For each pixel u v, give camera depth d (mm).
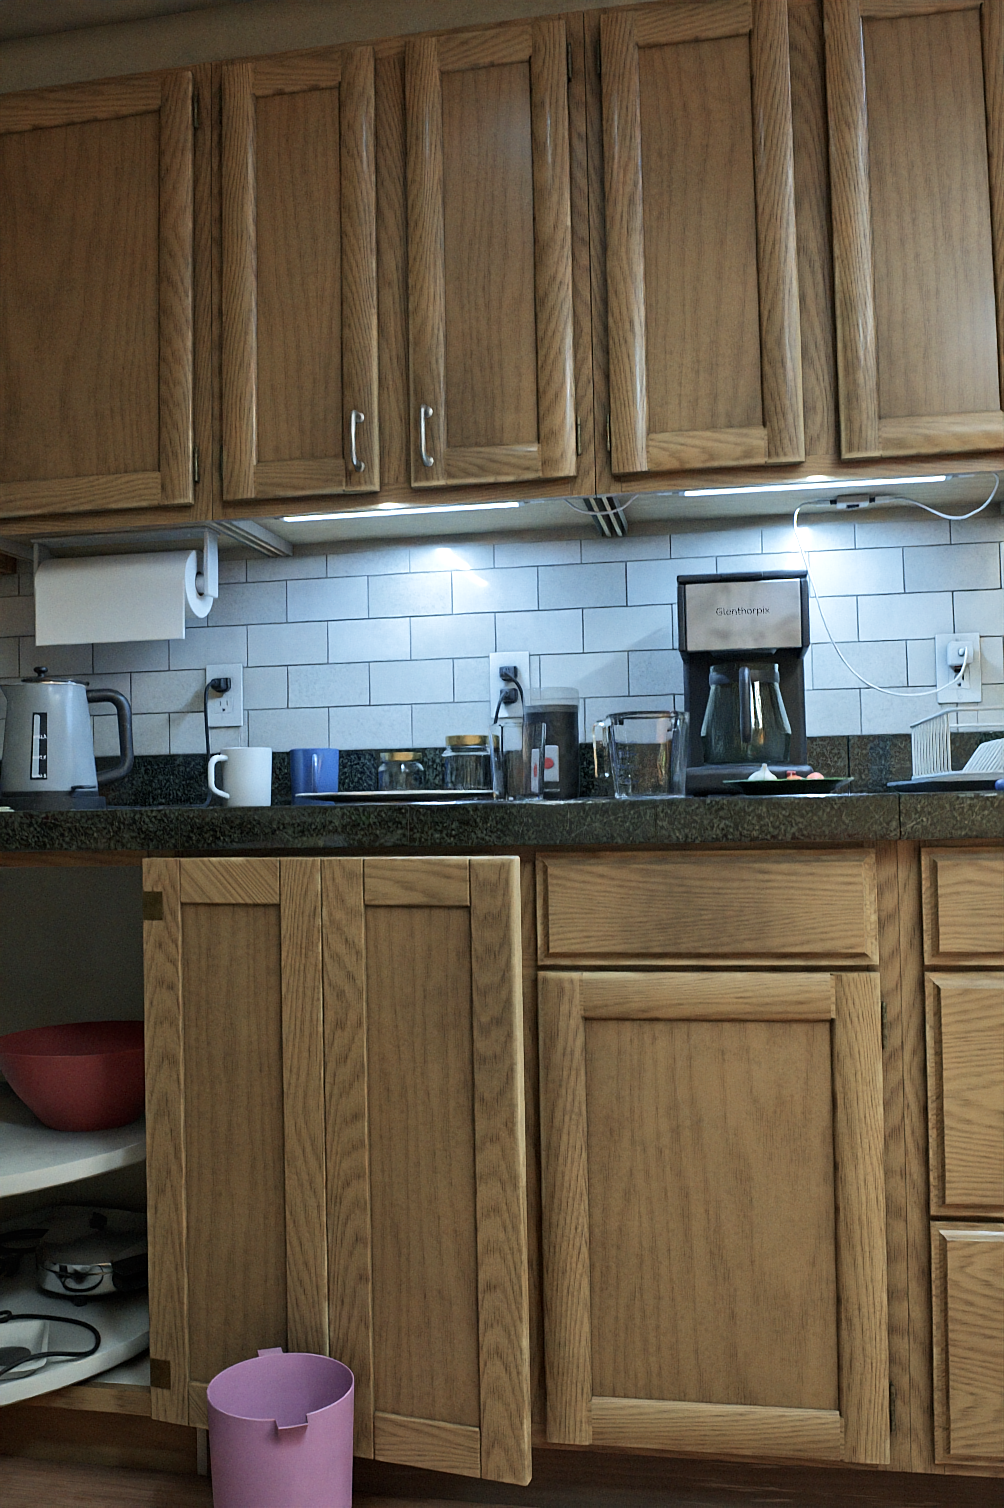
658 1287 1486
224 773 2027
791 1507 1527
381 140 1940
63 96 2024
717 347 1818
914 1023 1456
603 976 1505
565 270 1856
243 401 1944
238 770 2014
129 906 2286
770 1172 1467
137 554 2125
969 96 1764
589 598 2157
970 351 1752
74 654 2334
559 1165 1506
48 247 2026
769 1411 1452
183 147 1980
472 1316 1431
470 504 1903
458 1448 1426
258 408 1947
